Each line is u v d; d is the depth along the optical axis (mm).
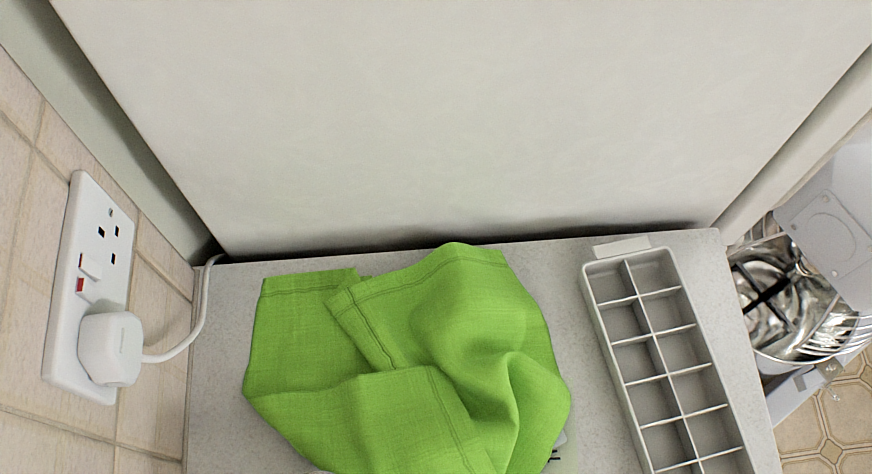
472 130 507
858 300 920
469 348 601
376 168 548
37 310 372
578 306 651
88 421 421
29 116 375
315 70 427
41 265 380
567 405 587
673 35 423
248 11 374
